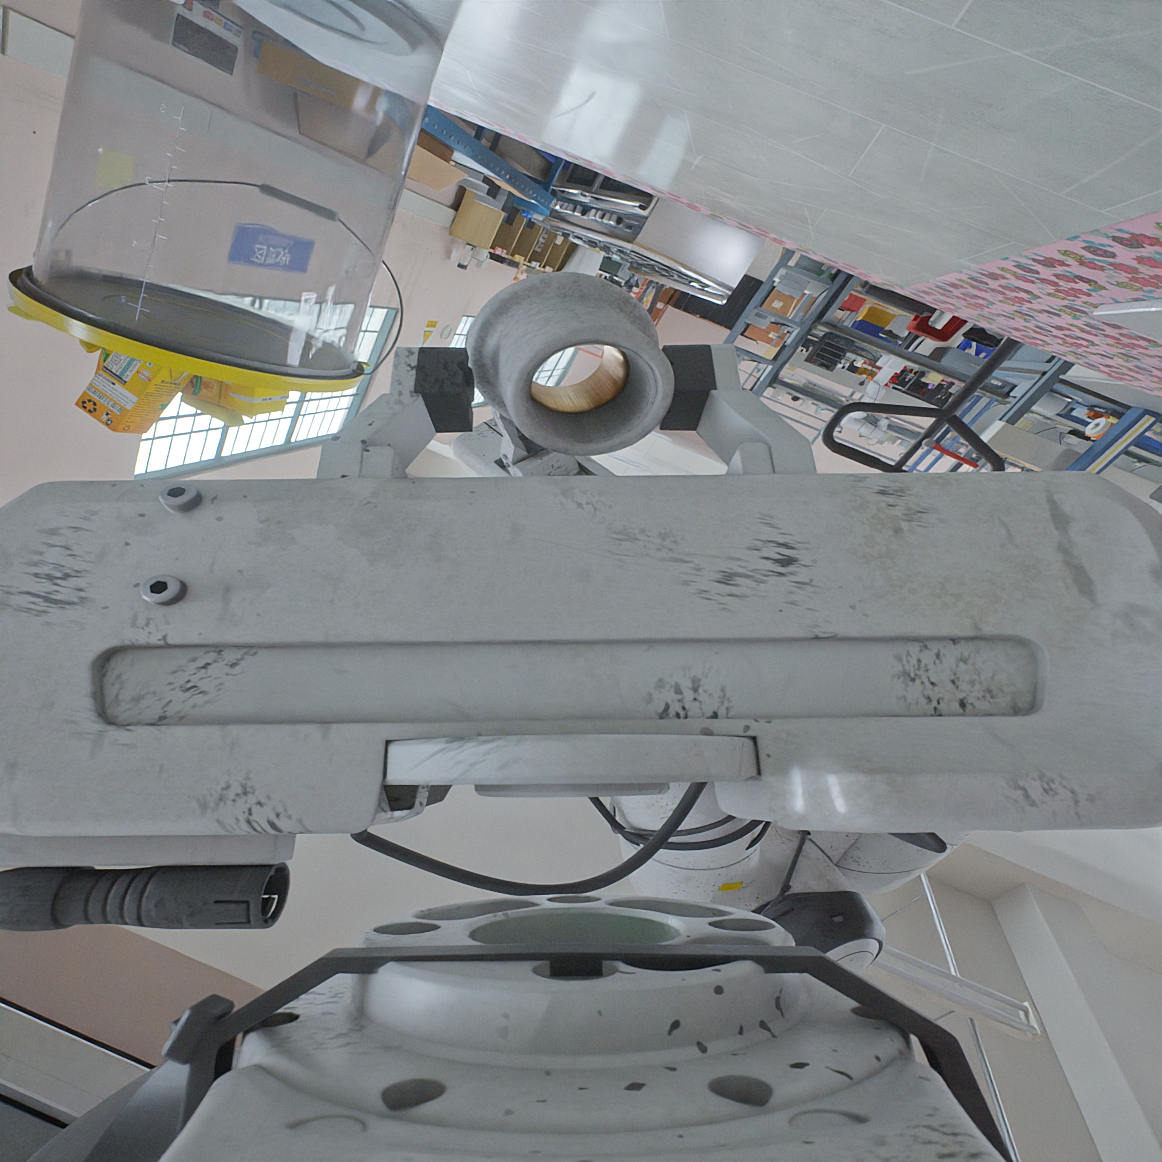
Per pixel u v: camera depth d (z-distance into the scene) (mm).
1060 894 3302
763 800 116
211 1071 81
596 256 5586
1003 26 249
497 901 128
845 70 335
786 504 117
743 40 347
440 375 141
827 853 599
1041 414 4165
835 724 101
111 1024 889
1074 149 322
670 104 504
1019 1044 2668
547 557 113
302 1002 93
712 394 139
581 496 118
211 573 112
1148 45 228
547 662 108
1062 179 360
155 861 105
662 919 112
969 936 3134
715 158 608
